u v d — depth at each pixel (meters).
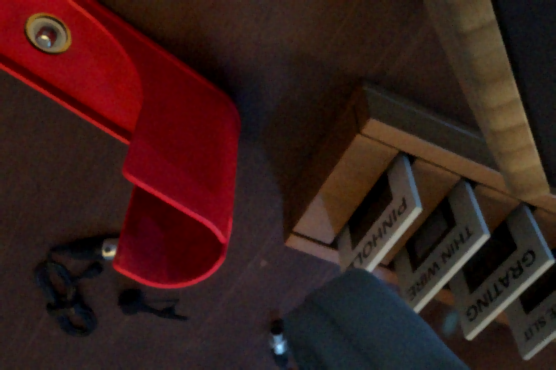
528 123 0.137
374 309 0.062
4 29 0.233
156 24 0.238
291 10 0.235
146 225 0.232
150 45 0.238
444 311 0.338
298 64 0.248
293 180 0.283
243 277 0.321
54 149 0.272
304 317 0.066
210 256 0.220
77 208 0.292
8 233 0.301
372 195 0.252
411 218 0.221
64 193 0.287
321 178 0.252
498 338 0.352
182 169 0.202
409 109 0.249
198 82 0.245
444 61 0.248
